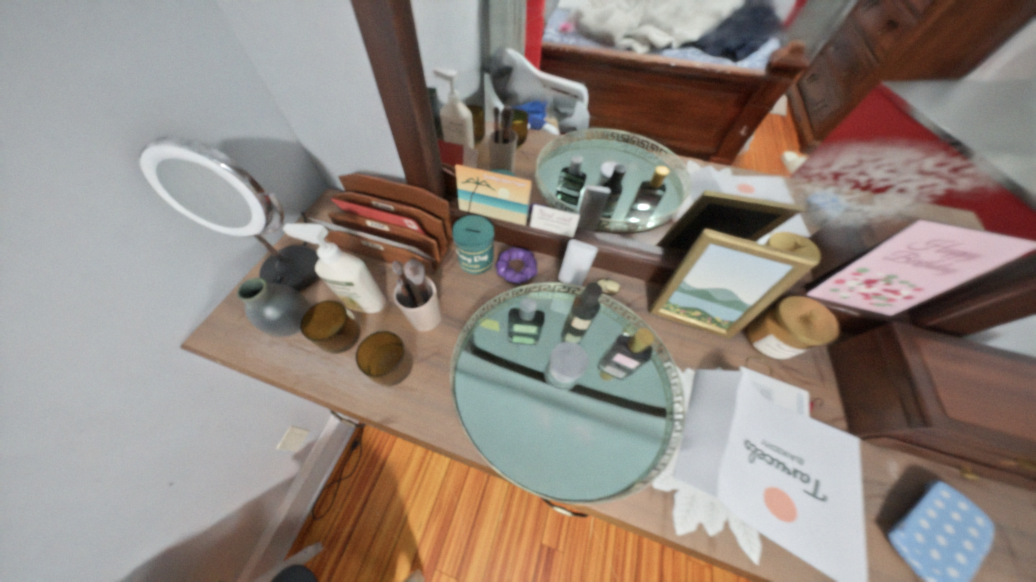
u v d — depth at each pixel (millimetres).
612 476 466
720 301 544
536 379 545
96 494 562
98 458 550
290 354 582
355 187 685
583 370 506
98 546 587
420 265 481
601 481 463
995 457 415
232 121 602
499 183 591
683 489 463
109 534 599
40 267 429
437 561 1128
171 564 740
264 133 665
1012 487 461
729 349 579
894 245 442
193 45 516
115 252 497
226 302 643
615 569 1112
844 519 436
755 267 482
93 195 457
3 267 401
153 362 589
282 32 535
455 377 549
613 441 492
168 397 631
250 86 614
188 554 776
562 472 470
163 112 504
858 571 407
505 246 715
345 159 747
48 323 450
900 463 479
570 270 594
